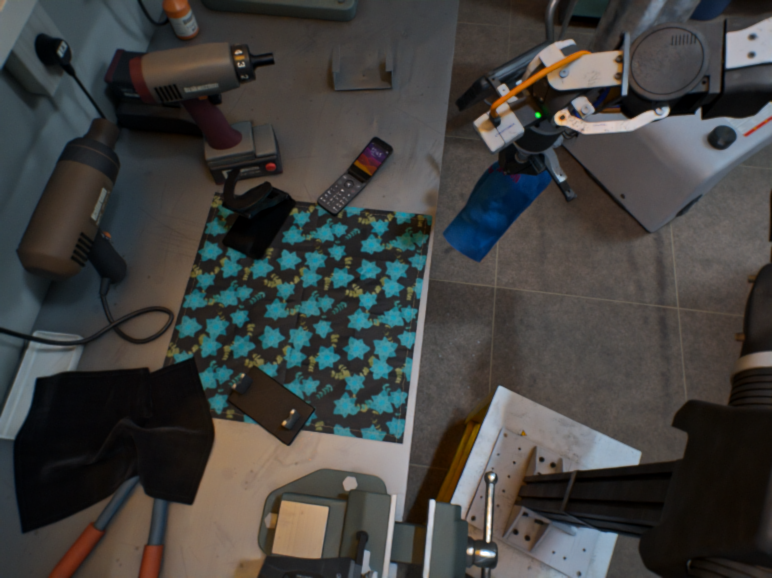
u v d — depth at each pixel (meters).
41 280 0.753
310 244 0.790
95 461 0.653
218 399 0.702
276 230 0.793
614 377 1.570
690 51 0.410
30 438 0.668
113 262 0.725
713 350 1.598
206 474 0.667
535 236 1.756
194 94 0.660
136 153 0.861
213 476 0.666
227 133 0.760
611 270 1.705
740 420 0.365
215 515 0.648
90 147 0.647
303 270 0.774
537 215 1.787
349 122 0.880
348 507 0.569
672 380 1.564
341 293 0.759
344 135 0.870
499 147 0.483
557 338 1.619
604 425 1.516
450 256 1.731
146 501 0.655
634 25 1.433
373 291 0.760
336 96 0.902
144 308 0.746
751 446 0.340
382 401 0.699
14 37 0.476
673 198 1.562
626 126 0.442
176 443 0.652
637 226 1.766
